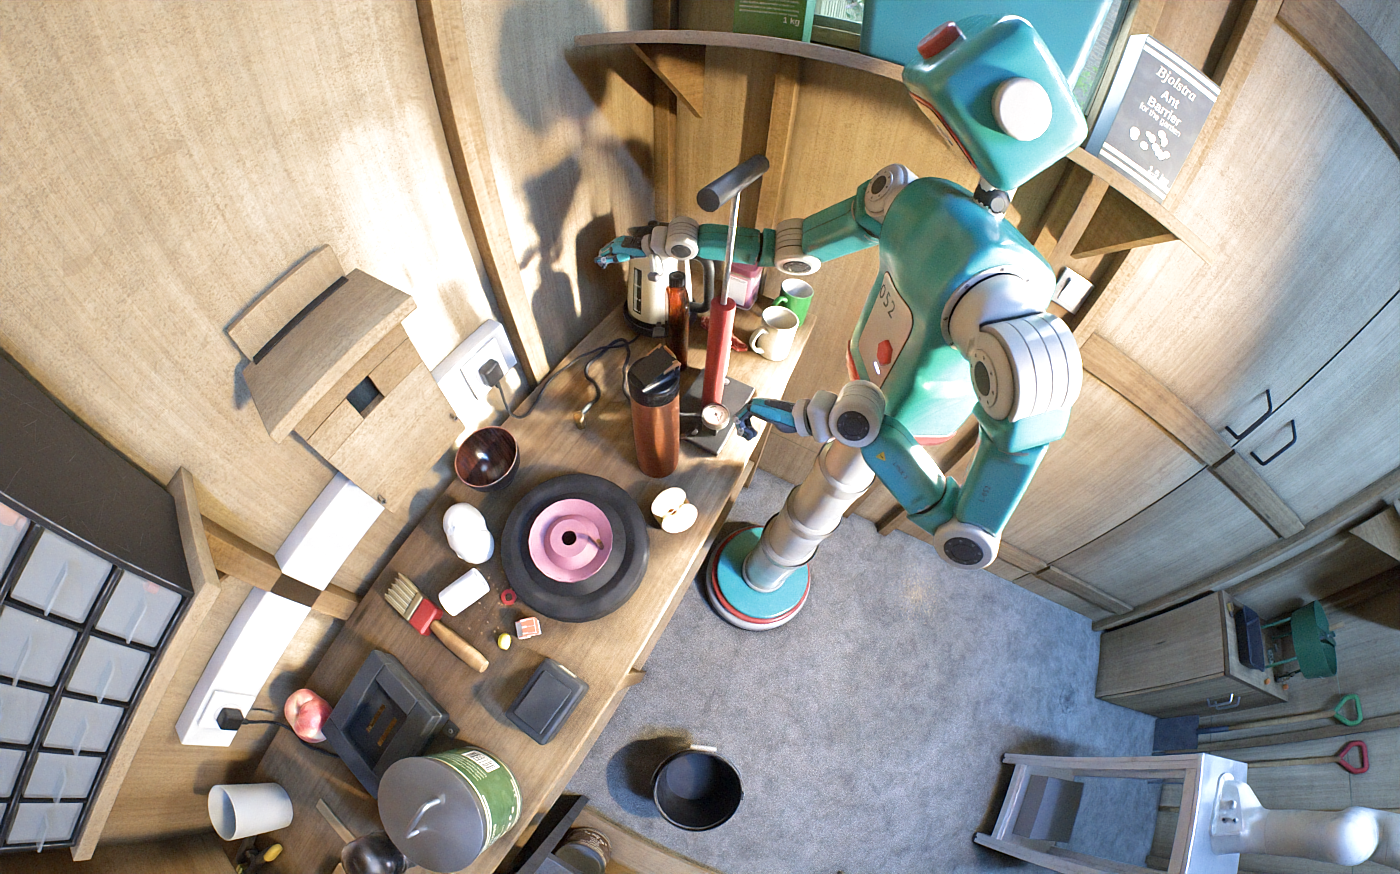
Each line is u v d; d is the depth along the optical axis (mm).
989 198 262
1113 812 539
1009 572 1294
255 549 322
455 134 389
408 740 350
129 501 116
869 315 465
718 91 693
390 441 361
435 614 498
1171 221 198
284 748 309
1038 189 487
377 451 348
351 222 344
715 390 699
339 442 298
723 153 808
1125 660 874
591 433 736
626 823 881
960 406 395
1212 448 437
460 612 525
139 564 99
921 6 242
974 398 382
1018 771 768
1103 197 382
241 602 306
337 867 203
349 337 266
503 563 539
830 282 925
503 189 542
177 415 201
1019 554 1165
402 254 436
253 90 153
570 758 413
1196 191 247
